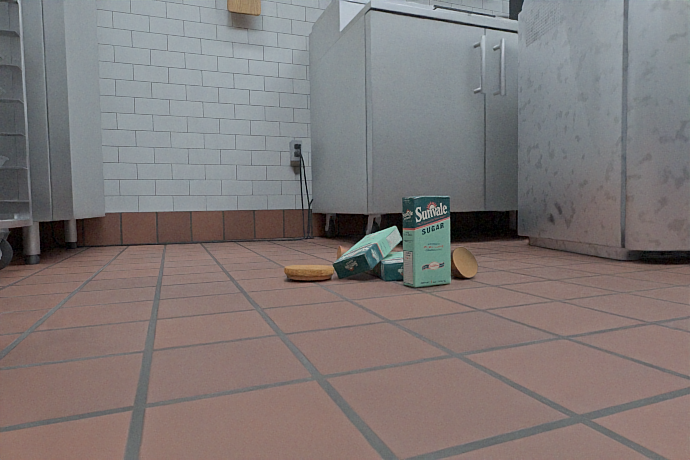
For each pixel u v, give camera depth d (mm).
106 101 1988
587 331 545
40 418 340
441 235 869
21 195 1205
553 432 306
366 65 1643
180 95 2099
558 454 279
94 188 1720
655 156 1084
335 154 1972
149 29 2040
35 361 470
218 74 2158
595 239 1263
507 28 1807
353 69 1750
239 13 2122
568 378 400
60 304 756
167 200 2097
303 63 2310
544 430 309
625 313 630
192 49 2111
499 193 1840
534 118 1578
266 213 2271
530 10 1589
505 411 339
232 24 2173
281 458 280
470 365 437
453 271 946
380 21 1613
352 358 463
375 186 1632
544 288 826
